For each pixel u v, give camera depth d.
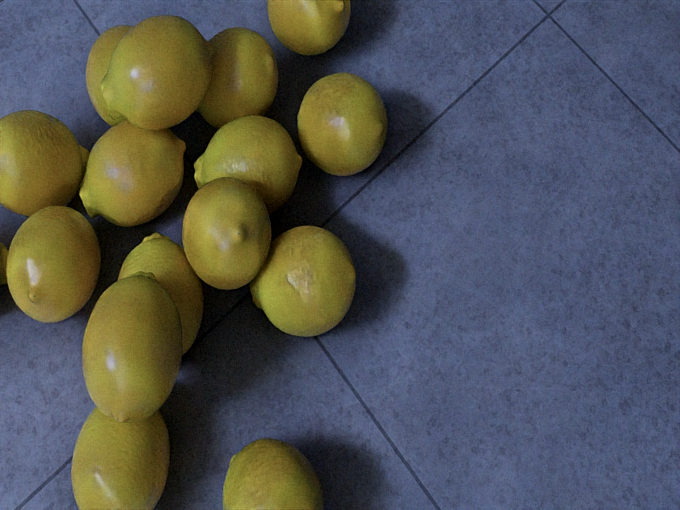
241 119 0.621
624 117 0.695
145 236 0.643
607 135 0.688
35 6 0.724
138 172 0.602
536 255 0.645
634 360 0.614
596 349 0.617
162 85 0.576
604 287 0.636
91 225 0.606
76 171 0.623
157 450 0.534
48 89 0.692
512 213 0.658
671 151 0.684
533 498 0.574
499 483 0.577
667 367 0.613
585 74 0.711
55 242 0.566
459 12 0.733
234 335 0.614
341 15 0.666
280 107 0.691
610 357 0.615
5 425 0.584
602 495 0.576
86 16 0.721
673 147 0.685
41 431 0.583
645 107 0.700
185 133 0.679
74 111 0.684
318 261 0.566
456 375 0.606
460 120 0.690
